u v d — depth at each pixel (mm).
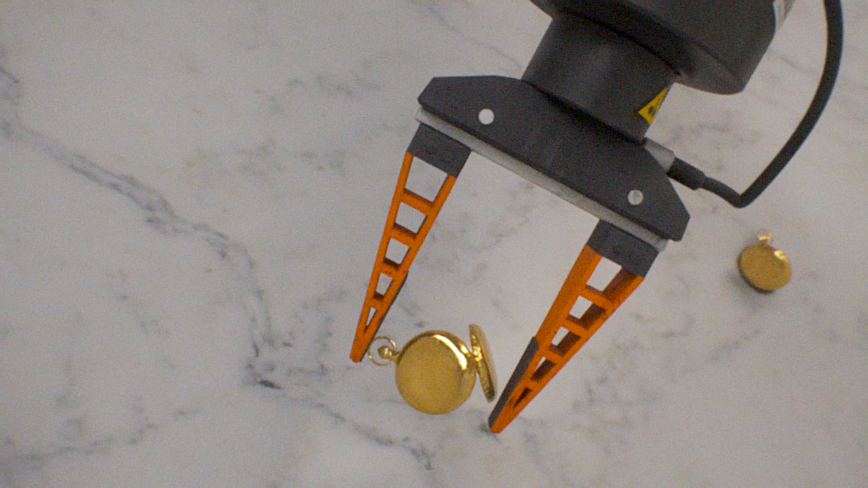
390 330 467
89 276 435
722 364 516
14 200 444
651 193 298
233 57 526
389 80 552
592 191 297
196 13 535
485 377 321
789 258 572
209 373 428
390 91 547
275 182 492
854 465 507
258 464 413
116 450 399
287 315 454
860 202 617
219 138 496
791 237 582
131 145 478
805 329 546
